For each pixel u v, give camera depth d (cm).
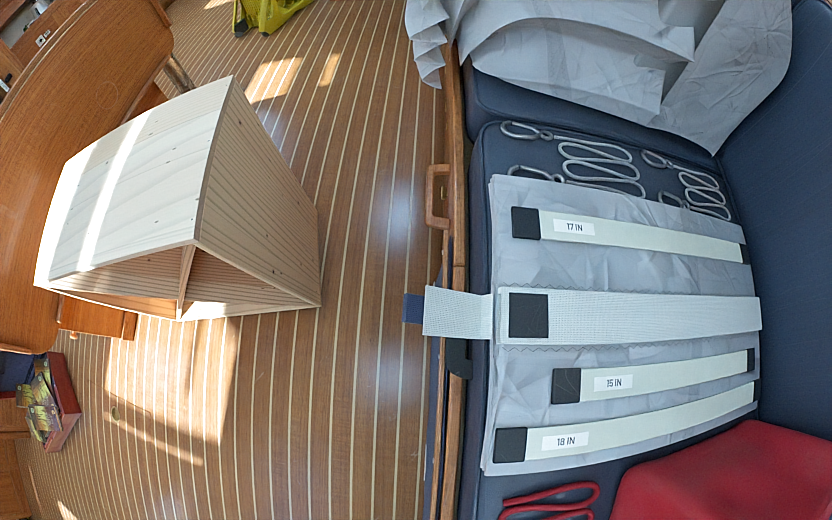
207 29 120.0
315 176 85.1
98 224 26.8
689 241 27.7
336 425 65.8
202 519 53.8
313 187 84.0
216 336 71.1
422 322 24.0
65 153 34.4
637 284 26.6
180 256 50.5
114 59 40.0
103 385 63.3
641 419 22.1
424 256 78.3
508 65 34.6
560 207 28.9
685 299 24.9
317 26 111.2
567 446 21.7
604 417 22.8
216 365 68.8
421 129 90.4
